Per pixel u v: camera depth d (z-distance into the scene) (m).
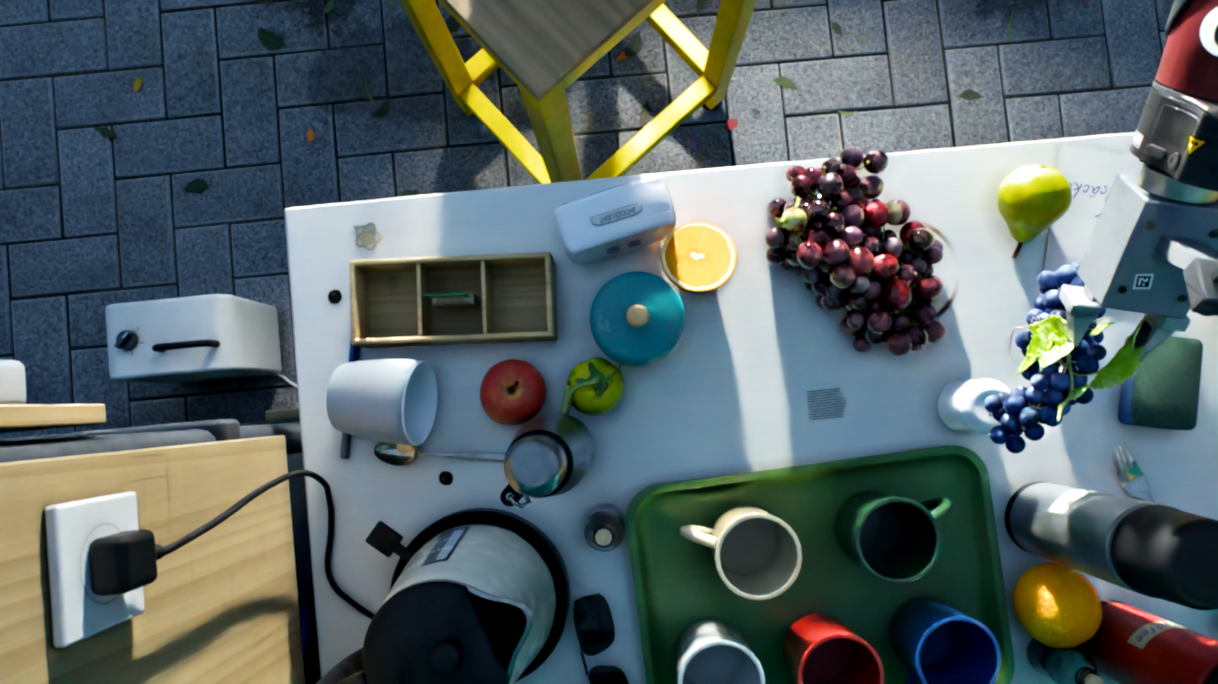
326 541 0.886
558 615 0.866
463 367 0.895
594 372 0.847
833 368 0.895
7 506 0.472
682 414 0.893
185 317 1.424
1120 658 0.796
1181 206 0.599
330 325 0.897
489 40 0.919
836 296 0.831
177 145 1.676
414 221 0.902
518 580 0.749
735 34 1.320
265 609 0.785
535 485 0.630
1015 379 0.895
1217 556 0.624
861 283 0.817
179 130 1.677
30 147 1.676
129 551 0.525
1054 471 0.890
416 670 0.660
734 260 0.861
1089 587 0.822
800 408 0.893
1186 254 0.572
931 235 0.852
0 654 0.456
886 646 0.879
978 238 0.901
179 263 1.665
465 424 0.892
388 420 0.809
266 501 0.810
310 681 1.136
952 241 0.901
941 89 1.681
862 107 1.681
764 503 0.886
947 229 0.902
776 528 0.864
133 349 1.421
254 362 1.507
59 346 1.657
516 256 0.850
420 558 0.766
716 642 0.784
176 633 0.631
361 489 0.889
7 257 1.671
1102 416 0.893
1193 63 0.558
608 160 1.533
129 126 1.678
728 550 0.877
